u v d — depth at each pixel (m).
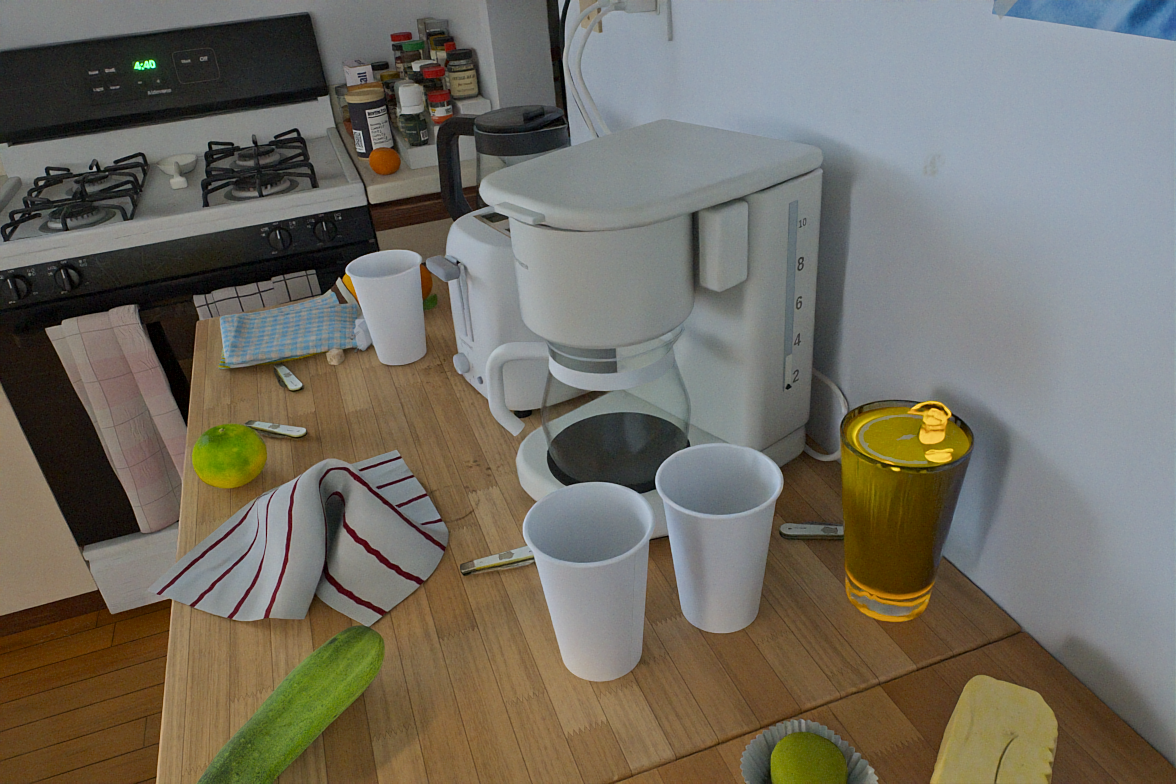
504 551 0.763
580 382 0.715
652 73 1.040
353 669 0.611
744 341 0.731
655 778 0.560
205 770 0.550
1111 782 0.533
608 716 0.604
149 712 1.820
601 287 0.646
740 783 0.552
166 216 1.682
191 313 1.707
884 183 0.676
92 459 1.835
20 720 1.829
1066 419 0.558
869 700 0.599
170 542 1.996
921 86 0.612
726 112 0.890
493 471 0.869
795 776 0.518
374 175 1.845
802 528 0.748
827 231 0.767
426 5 2.277
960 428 0.613
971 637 0.638
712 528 0.598
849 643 0.642
